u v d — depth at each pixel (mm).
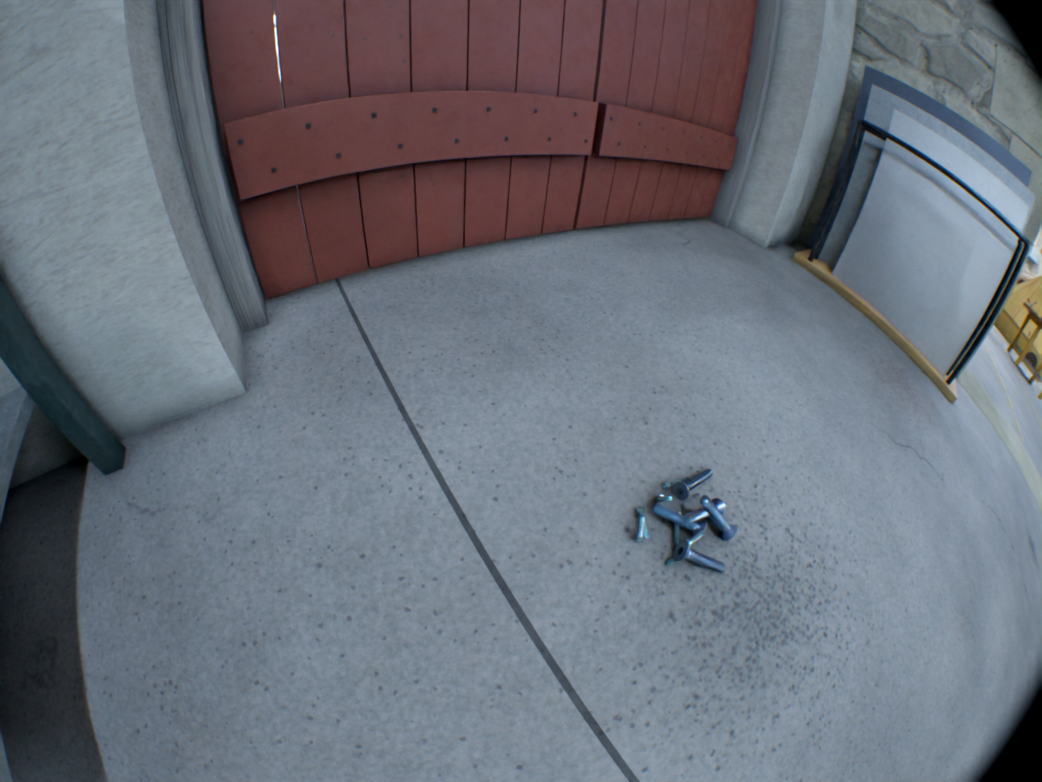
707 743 181
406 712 233
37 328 252
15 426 208
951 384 489
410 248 718
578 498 386
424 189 641
